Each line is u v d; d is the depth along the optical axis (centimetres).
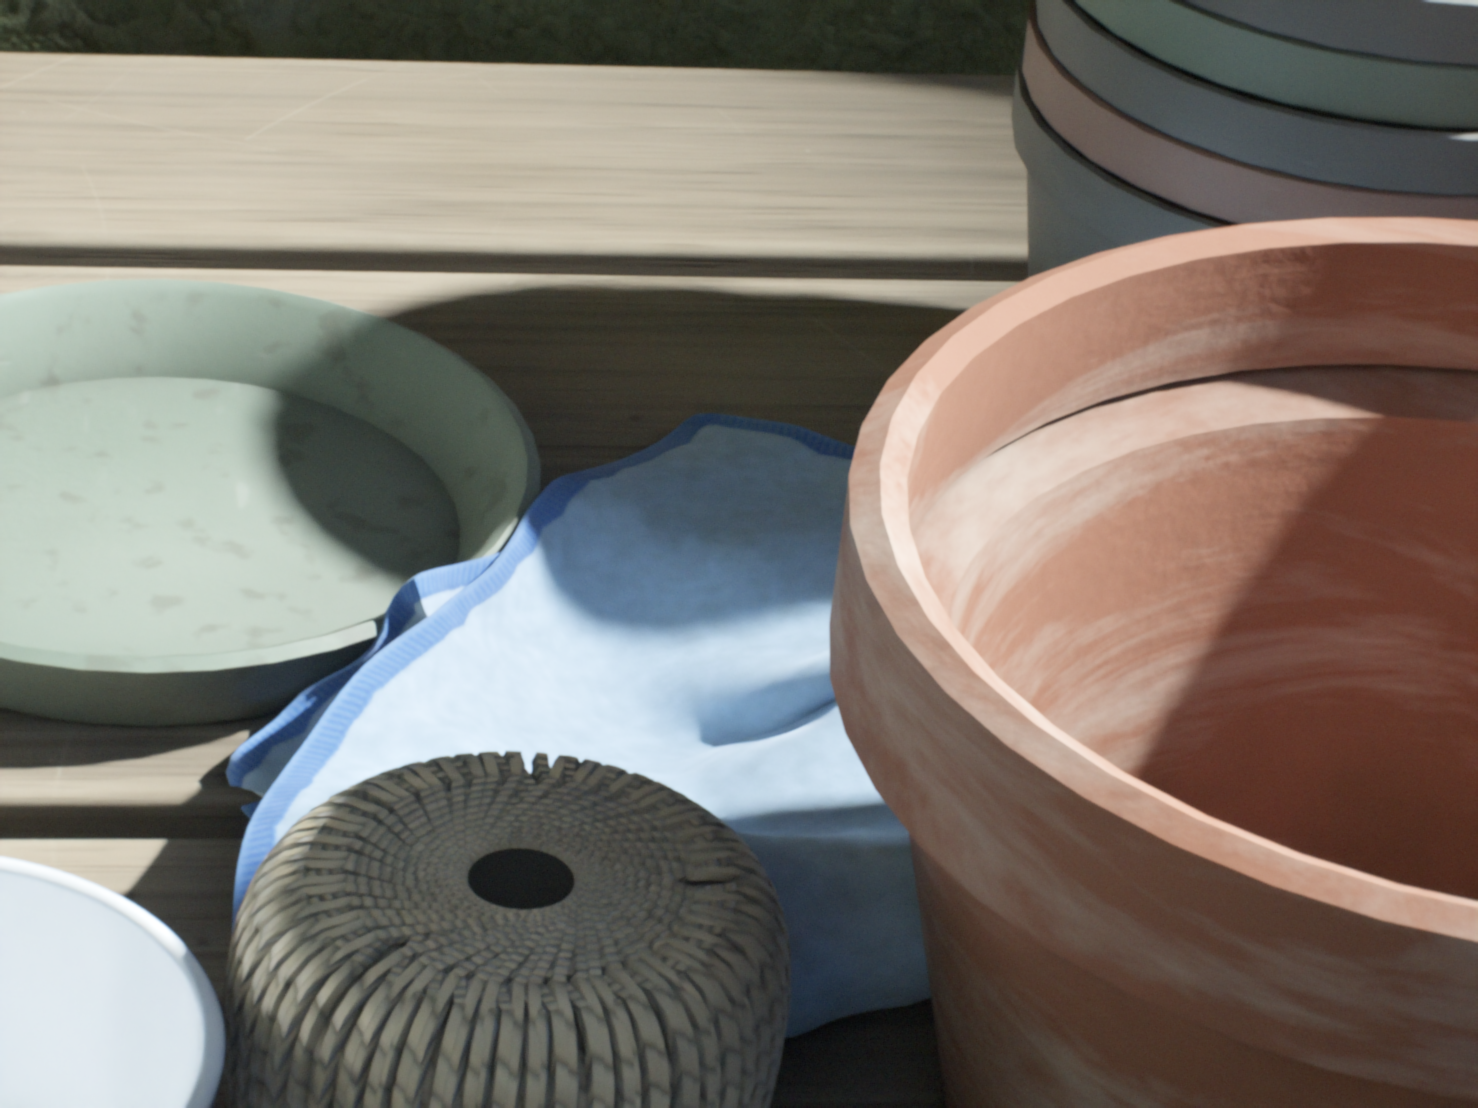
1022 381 51.5
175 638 64.6
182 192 77.8
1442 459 54.9
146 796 62.1
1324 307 53.8
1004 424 51.9
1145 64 61.0
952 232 78.9
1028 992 47.5
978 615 51.6
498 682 62.9
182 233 76.5
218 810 62.4
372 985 49.3
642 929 50.4
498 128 81.0
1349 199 60.8
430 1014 49.0
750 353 74.5
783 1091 57.4
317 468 69.1
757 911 51.2
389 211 77.9
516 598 64.2
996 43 90.5
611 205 78.7
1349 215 61.0
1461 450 54.8
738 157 80.8
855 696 46.7
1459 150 59.8
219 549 66.8
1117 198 62.9
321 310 70.4
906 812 45.9
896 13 89.6
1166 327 53.0
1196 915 42.4
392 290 75.4
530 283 76.0
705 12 89.1
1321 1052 42.9
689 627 65.5
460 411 68.9
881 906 56.9
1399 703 57.3
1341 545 55.7
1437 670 56.9
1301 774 58.1
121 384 70.8
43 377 70.5
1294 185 60.9
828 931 56.9
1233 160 61.1
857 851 57.5
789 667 63.0
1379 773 58.1
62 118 80.0
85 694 62.0
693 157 80.6
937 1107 57.4
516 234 77.5
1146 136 61.8
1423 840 58.6
